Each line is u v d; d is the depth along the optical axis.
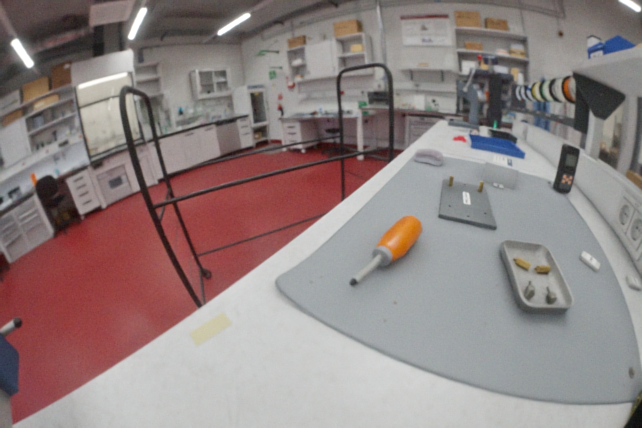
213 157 4.591
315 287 0.205
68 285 1.242
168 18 3.338
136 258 1.671
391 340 0.143
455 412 0.077
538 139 0.608
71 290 1.194
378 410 0.096
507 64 1.895
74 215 2.865
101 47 2.278
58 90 1.976
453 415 0.075
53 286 1.183
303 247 0.270
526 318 0.114
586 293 0.089
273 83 4.988
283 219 2.118
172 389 0.110
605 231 0.136
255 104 5.576
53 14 0.988
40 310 0.872
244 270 1.510
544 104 1.694
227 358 0.142
